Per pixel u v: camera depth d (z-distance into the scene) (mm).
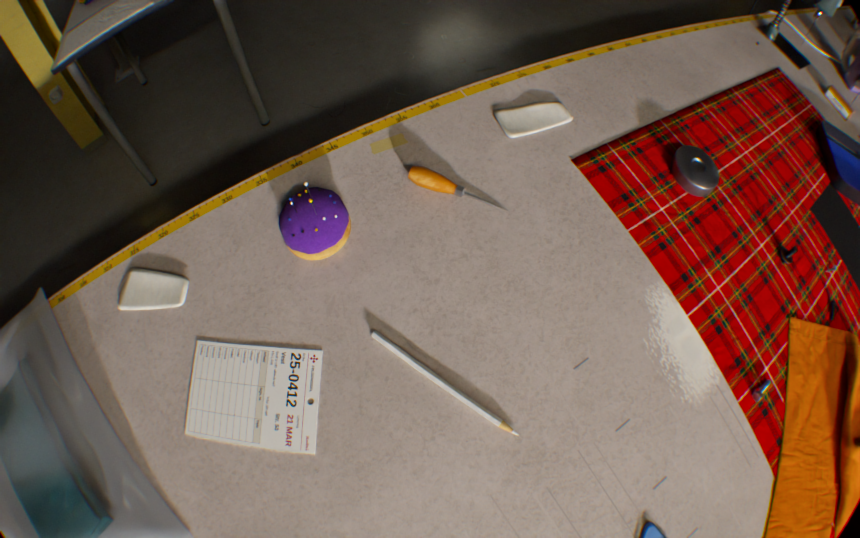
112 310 456
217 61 2030
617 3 2245
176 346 437
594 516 352
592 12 2171
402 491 373
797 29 790
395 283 466
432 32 2041
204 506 360
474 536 351
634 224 490
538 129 553
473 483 375
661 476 363
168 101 1914
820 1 522
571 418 398
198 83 1956
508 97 585
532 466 379
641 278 461
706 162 505
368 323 447
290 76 1922
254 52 2036
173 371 424
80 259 1519
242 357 430
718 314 435
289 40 2063
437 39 2012
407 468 383
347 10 2170
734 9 2412
